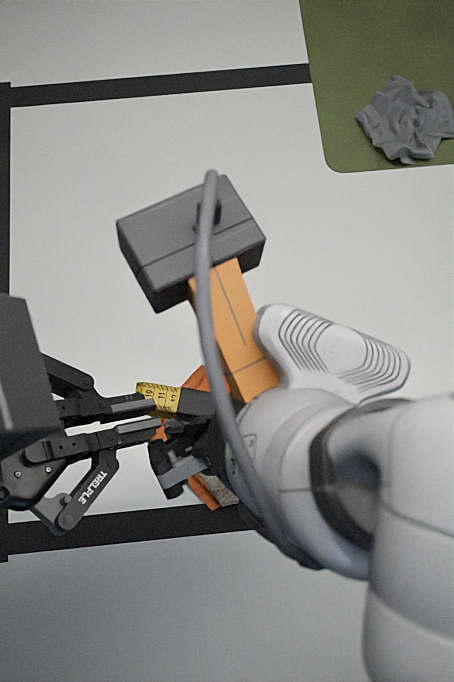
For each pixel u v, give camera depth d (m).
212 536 0.738
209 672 0.697
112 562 0.729
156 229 0.343
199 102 0.910
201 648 0.703
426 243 0.850
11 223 0.852
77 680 0.693
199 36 0.944
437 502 0.181
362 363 0.355
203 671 0.697
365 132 0.893
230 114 0.905
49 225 0.851
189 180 0.874
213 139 0.893
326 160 0.883
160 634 0.707
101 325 0.811
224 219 0.348
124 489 0.752
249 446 0.324
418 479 0.187
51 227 0.851
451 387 0.793
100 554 0.731
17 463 0.408
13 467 0.405
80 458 0.448
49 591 0.719
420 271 0.838
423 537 0.183
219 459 0.369
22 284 0.826
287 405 0.324
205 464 0.417
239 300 0.350
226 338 0.350
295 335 0.344
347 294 0.827
